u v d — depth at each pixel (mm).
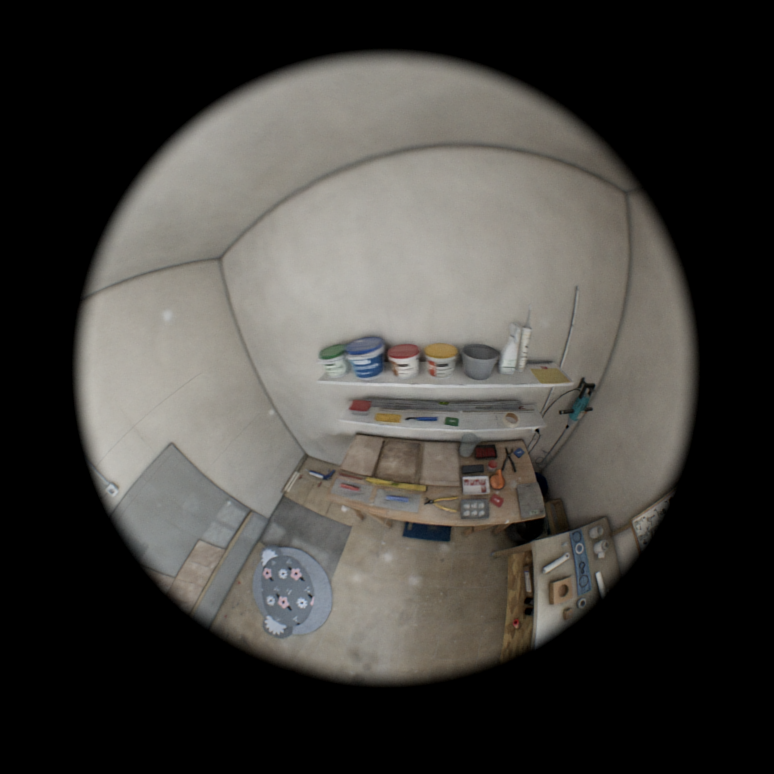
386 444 1202
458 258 594
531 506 543
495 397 874
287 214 618
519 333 665
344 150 329
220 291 925
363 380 805
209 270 775
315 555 915
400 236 606
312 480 1695
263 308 983
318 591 589
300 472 1795
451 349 697
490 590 453
